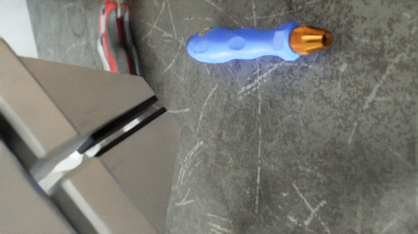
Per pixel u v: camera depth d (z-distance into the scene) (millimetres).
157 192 106
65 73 105
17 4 702
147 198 102
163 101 304
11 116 87
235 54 209
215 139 256
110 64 325
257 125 223
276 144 212
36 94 92
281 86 205
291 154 205
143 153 109
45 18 532
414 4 148
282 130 208
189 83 273
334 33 177
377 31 161
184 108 281
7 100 87
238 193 243
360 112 170
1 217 74
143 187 103
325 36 171
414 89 151
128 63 329
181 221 301
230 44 208
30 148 87
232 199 248
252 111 225
